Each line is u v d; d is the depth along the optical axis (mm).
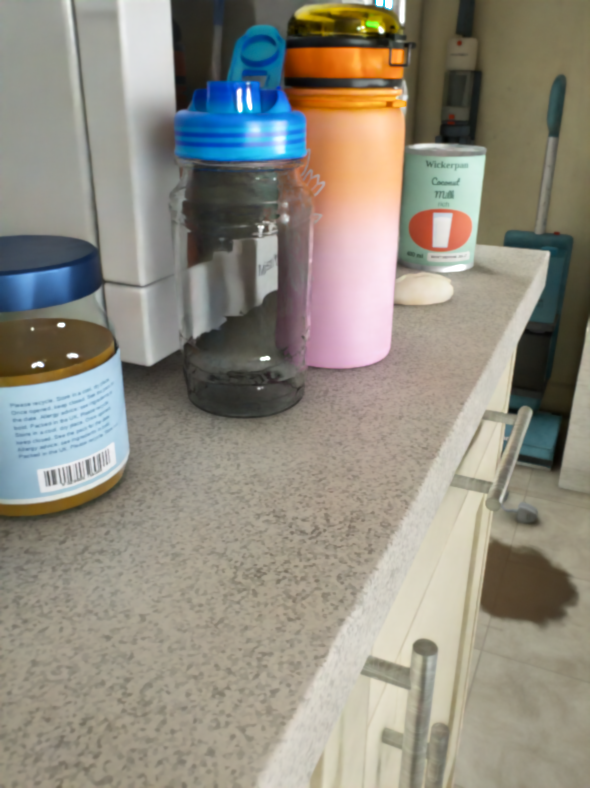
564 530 1871
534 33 2116
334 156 400
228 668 225
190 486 324
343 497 316
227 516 302
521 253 761
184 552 279
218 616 246
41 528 293
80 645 233
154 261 402
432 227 671
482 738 1279
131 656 229
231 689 217
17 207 412
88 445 294
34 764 193
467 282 651
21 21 365
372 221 419
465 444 431
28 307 264
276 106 337
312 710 221
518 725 1305
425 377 444
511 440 593
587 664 1443
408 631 497
